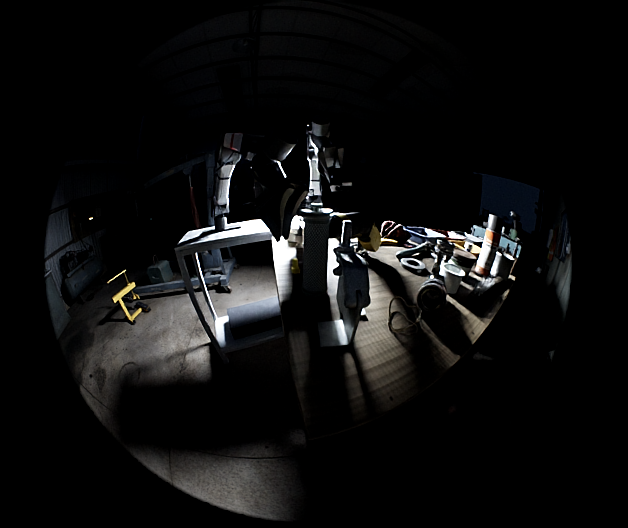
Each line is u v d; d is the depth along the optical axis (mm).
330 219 227
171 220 4599
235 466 250
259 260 2497
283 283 313
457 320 187
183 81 1780
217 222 673
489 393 325
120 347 624
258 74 2794
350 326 177
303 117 6145
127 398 288
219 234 650
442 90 2080
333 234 256
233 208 3322
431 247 499
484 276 311
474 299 214
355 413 100
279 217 313
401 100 3780
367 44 1268
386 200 9516
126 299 1227
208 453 275
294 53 1962
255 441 429
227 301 1539
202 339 1045
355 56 1942
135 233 2614
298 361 160
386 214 8732
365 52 1661
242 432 466
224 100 3721
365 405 106
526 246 3579
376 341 182
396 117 5201
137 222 2525
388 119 5436
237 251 2856
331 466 306
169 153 4078
